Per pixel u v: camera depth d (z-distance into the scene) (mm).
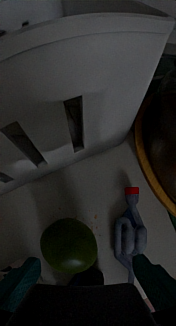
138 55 78
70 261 132
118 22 50
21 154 142
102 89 104
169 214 205
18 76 65
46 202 219
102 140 195
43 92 85
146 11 66
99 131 168
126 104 135
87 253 140
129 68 89
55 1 161
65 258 132
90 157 237
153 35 62
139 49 73
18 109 88
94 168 232
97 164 234
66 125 131
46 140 140
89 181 226
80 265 136
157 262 186
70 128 215
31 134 121
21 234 205
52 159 186
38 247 199
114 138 205
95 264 190
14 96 77
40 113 102
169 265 182
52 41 53
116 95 116
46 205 217
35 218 212
